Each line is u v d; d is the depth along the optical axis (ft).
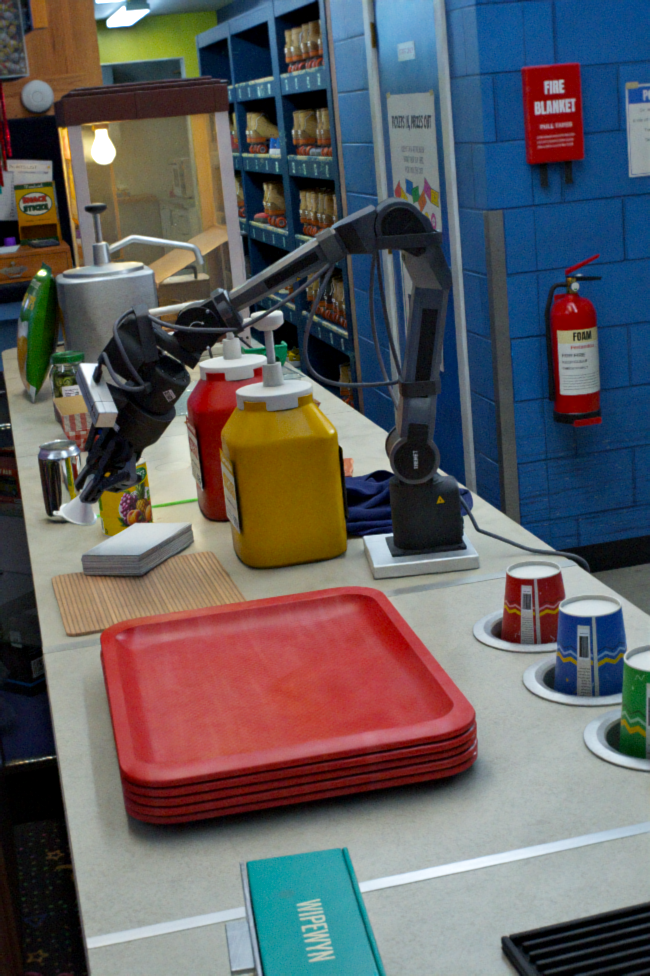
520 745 4.197
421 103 15.906
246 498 5.962
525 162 14.281
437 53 14.936
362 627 4.920
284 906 2.775
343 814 3.885
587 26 14.106
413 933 3.293
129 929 3.416
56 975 8.978
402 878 3.529
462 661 4.864
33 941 9.385
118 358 5.641
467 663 4.843
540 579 4.941
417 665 4.449
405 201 5.512
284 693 4.421
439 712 4.144
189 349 5.636
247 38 26.486
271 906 2.779
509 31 13.933
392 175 17.444
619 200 14.609
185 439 8.644
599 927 3.187
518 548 6.009
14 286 16.993
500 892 3.430
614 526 15.461
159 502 7.263
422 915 3.364
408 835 3.741
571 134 14.183
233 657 4.754
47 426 9.408
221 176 11.288
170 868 3.683
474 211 14.711
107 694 4.549
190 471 7.845
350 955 2.593
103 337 9.836
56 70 18.648
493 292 14.514
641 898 3.346
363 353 20.110
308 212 22.688
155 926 3.414
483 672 4.755
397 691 4.358
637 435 15.274
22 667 12.043
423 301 5.635
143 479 6.698
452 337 16.068
